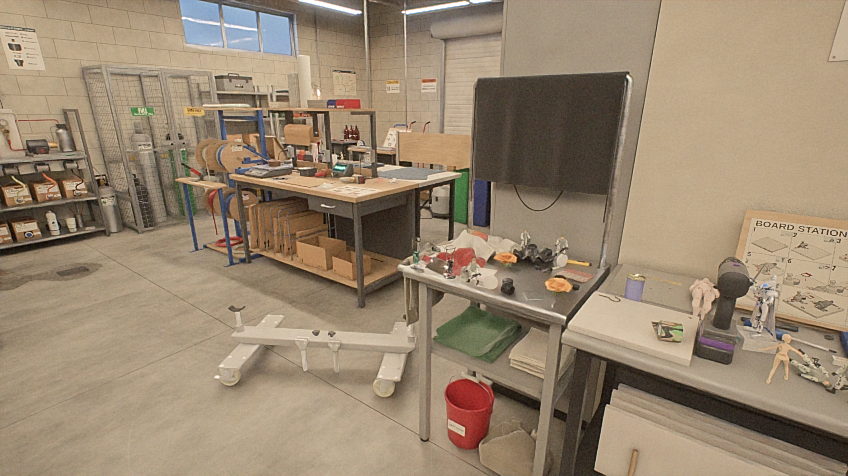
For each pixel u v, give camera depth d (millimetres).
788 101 1277
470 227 1978
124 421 2073
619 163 1514
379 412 2144
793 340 1148
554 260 1740
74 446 1920
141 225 5090
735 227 1439
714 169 1433
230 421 2076
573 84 1528
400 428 2034
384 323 3017
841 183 1253
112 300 3359
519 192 1902
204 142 4338
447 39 7295
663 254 1598
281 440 1959
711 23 1338
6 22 4298
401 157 5856
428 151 5550
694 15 1359
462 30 6708
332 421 2078
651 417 1363
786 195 1336
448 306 3277
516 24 1717
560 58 1649
